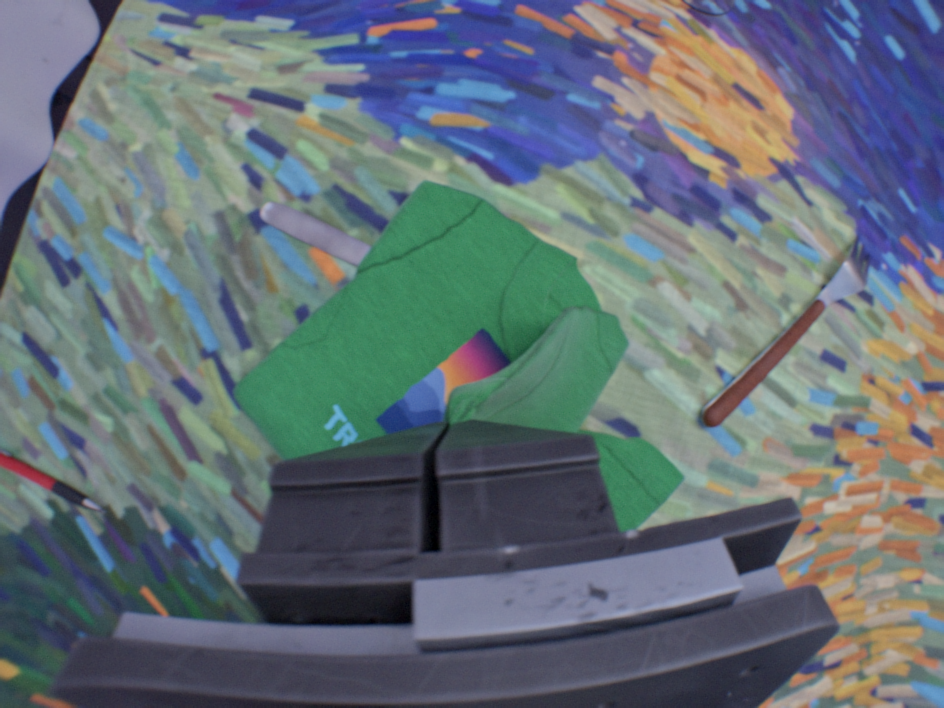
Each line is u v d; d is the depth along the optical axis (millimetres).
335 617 65
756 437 298
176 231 287
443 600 57
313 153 293
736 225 304
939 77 320
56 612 271
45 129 279
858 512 300
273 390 269
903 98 318
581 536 67
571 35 304
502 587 58
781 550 64
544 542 63
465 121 298
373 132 295
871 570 299
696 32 309
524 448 79
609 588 56
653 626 51
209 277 287
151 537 278
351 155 294
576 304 277
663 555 59
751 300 302
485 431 110
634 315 298
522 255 289
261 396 269
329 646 57
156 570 277
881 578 300
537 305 273
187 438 283
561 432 90
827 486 300
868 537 300
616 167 301
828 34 317
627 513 287
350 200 293
